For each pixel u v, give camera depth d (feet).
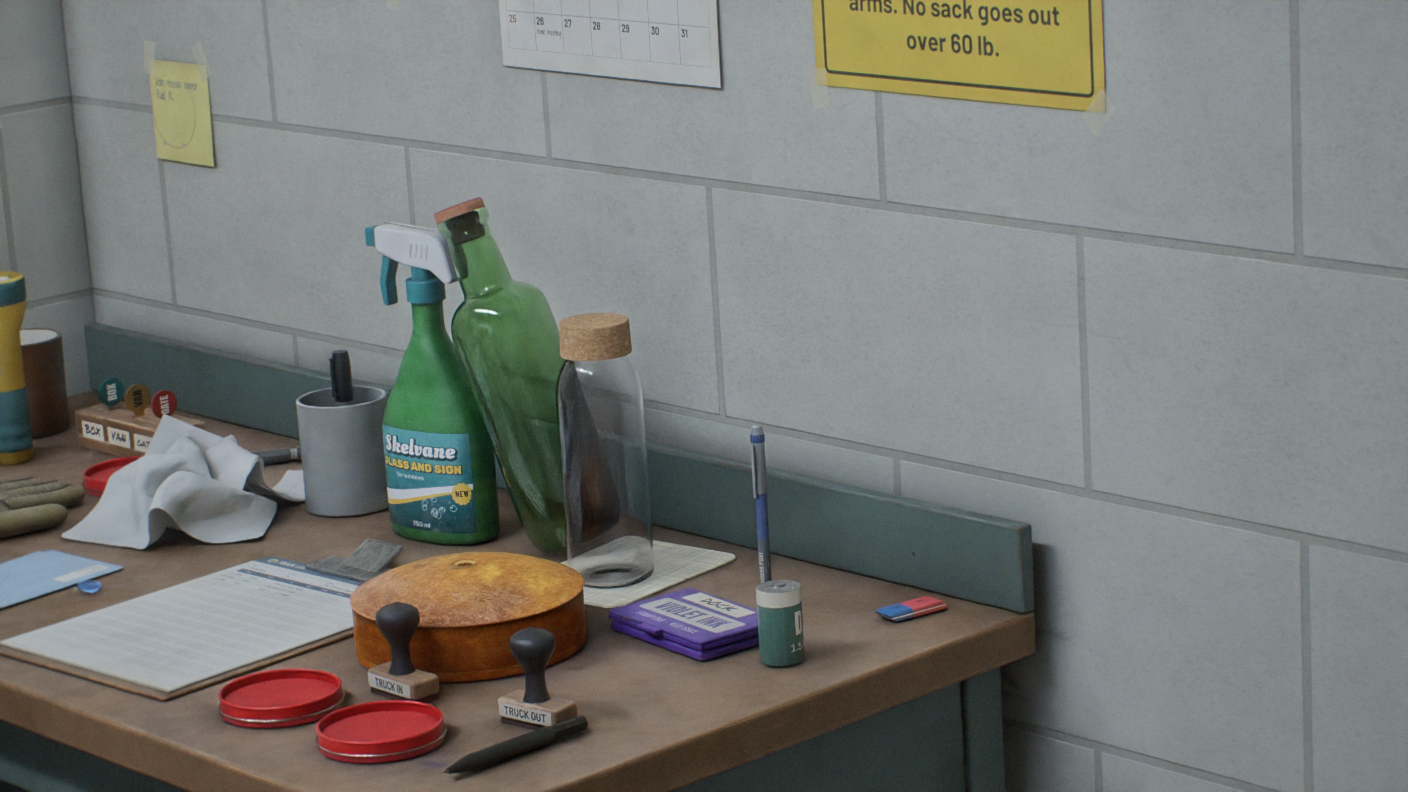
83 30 11.454
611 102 9.546
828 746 8.315
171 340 11.299
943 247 8.715
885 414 9.000
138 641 8.795
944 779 8.624
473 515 9.497
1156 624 8.448
